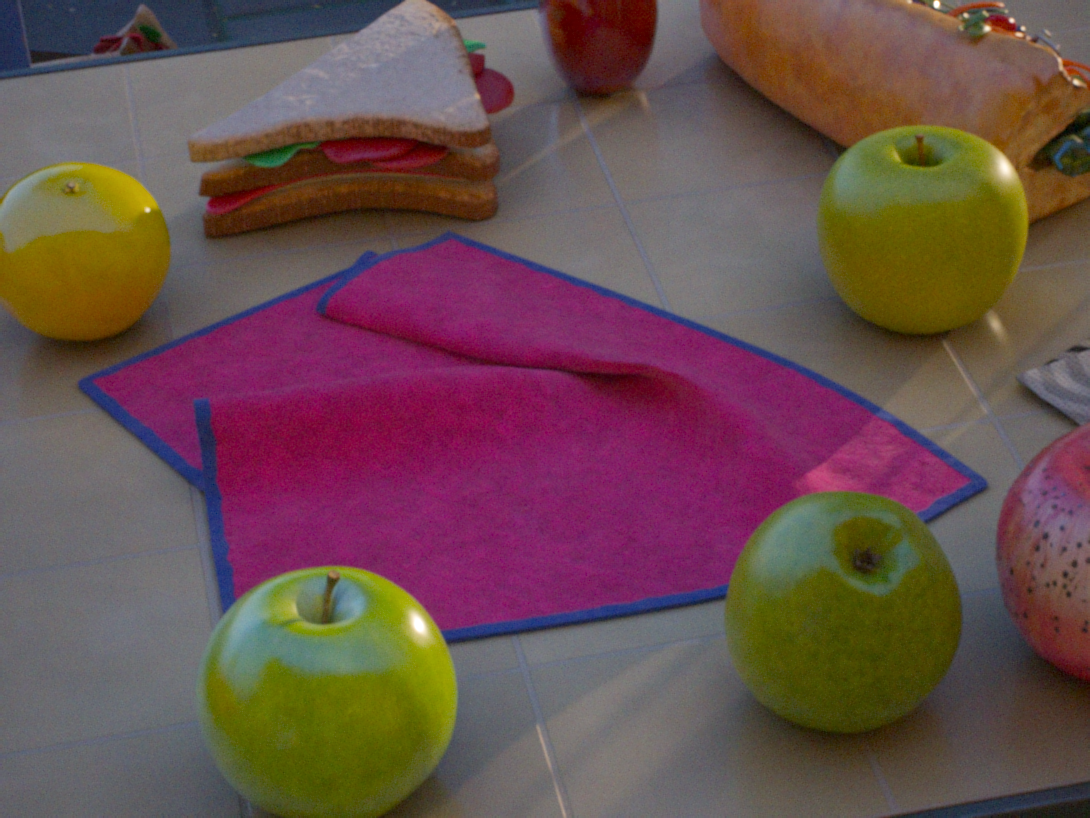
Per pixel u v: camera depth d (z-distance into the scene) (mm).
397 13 1210
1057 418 1018
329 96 1145
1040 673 898
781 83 1193
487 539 971
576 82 1234
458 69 1162
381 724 817
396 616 833
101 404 1055
